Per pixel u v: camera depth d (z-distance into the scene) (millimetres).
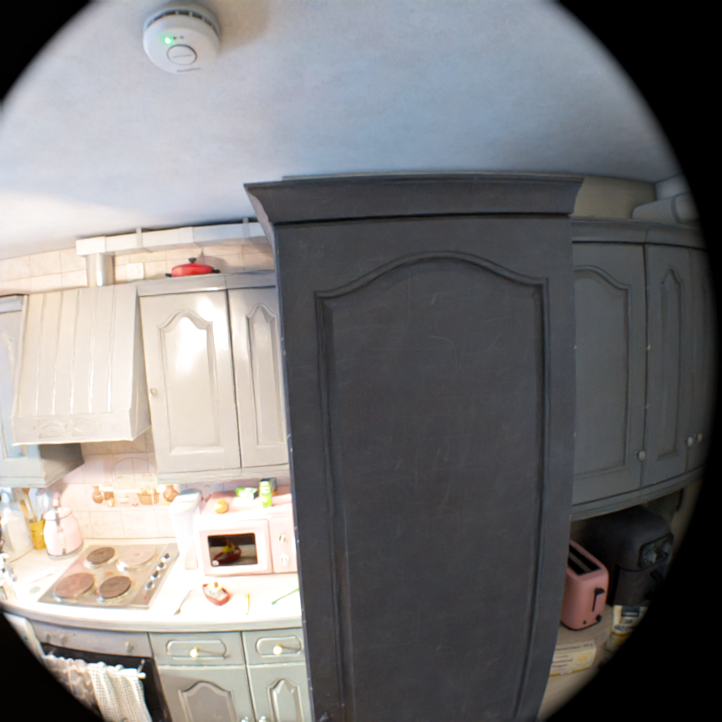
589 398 954
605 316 941
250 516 1528
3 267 1711
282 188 591
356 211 629
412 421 664
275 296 1483
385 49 622
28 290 1728
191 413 1498
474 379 665
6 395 1448
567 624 1037
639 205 1261
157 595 1396
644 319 948
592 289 934
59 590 1352
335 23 552
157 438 1497
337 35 581
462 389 665
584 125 877
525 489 686
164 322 1469
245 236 1583
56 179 974
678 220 1038
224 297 1473
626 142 942
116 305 1442
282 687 1305
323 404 654
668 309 952
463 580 693
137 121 771
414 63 663
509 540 692
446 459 673
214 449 1515
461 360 661
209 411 1501
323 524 668
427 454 670
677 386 971
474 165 1172
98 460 1807
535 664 721
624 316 952
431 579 689
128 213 1361
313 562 673
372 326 649
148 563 1607
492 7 505
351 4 512
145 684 1278
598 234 915
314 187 594
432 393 663
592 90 708
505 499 685
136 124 782
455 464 674
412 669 702
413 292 648
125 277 1754
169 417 1504
